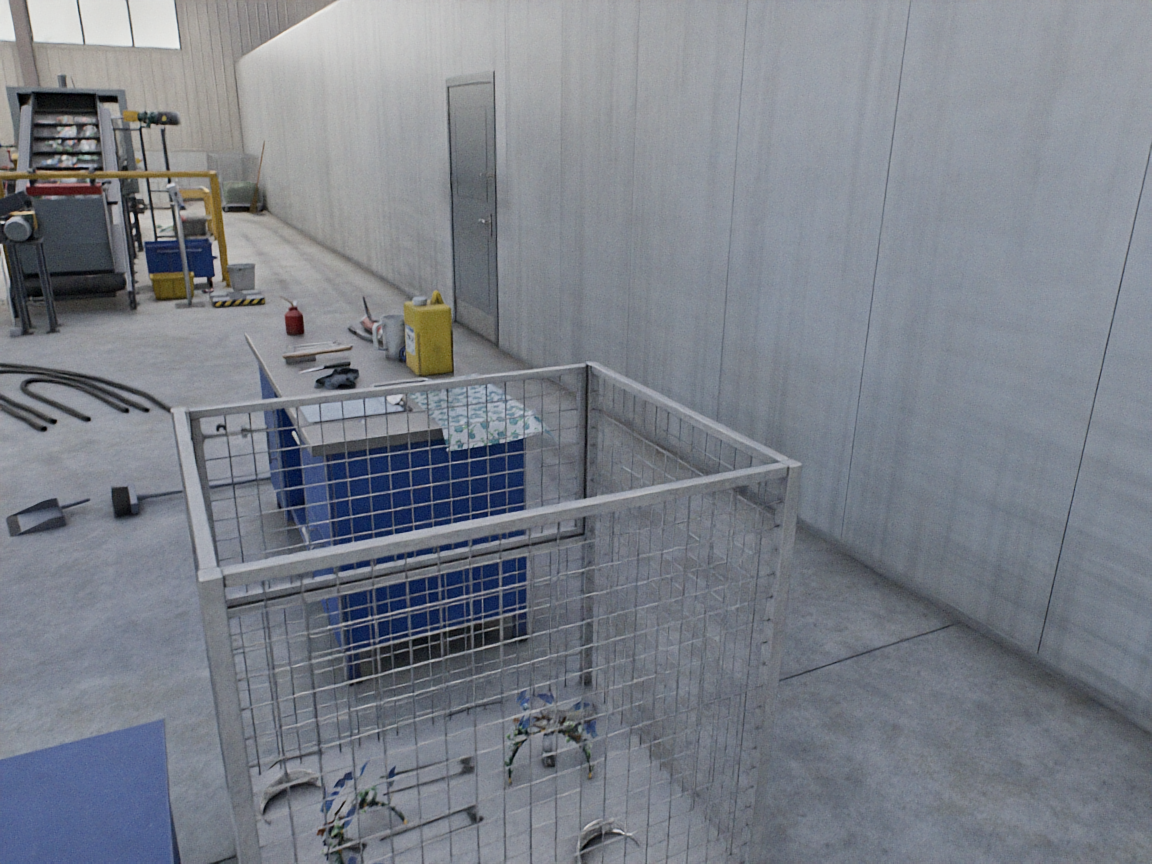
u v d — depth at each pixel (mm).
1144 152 2399
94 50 19154
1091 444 2652
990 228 2866
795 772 2423
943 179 3006
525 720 2082
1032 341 2784
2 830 1486
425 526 2718
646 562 3599
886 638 3076
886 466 3429
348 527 2603
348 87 10602
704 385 4504
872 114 3251
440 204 8009
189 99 20248
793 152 3665
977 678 2855
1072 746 2541
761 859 2130
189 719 2607
